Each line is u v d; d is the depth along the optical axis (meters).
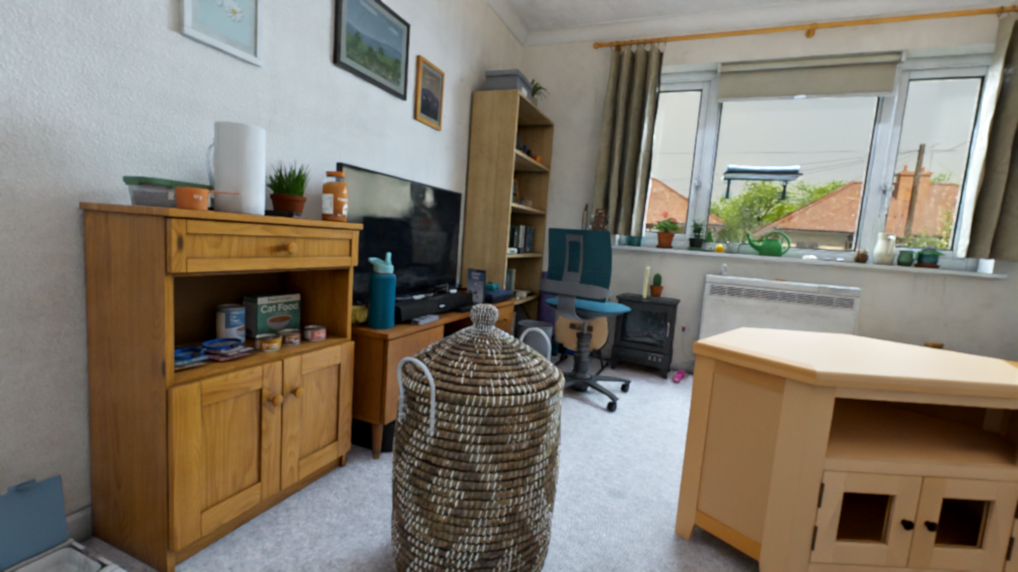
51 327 1.040
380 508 1.345
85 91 1.050
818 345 1.339
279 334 1.352
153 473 1.025
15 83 0.942
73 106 1.033
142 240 0.978
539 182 3.377
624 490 1.547
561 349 2.963
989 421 1.341
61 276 1.046
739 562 1.228
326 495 1.389
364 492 1.420
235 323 1.321
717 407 1.235
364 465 1.581
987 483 1.087
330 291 1.517
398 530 1.007
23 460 1.020
